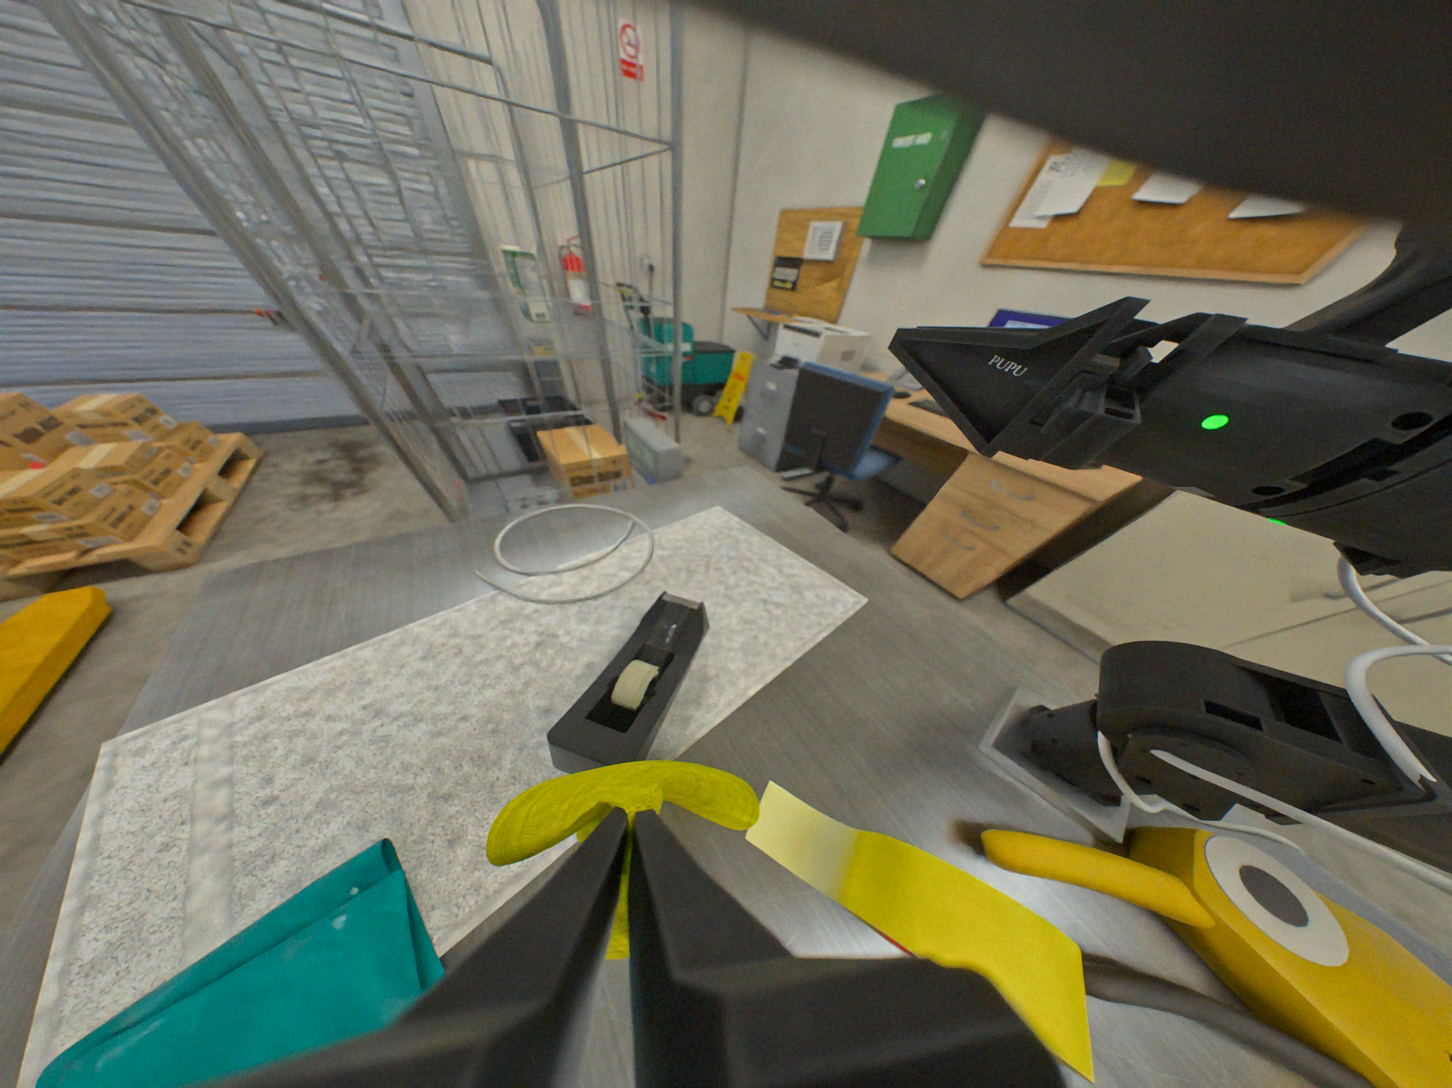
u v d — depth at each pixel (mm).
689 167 2247
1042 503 1125
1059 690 305
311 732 227
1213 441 111
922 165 1446
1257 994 168
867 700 282
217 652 266
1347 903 208
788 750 248
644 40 1801
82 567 1268
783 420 2069
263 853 183
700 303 2905
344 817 196
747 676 285
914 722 271
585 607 325
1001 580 1667
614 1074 144
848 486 2276
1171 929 193
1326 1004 153
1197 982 179
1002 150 1340
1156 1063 158
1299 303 988
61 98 1264
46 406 1711
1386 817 138
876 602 368
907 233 1582
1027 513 1171
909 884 151
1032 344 119
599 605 329
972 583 1428
